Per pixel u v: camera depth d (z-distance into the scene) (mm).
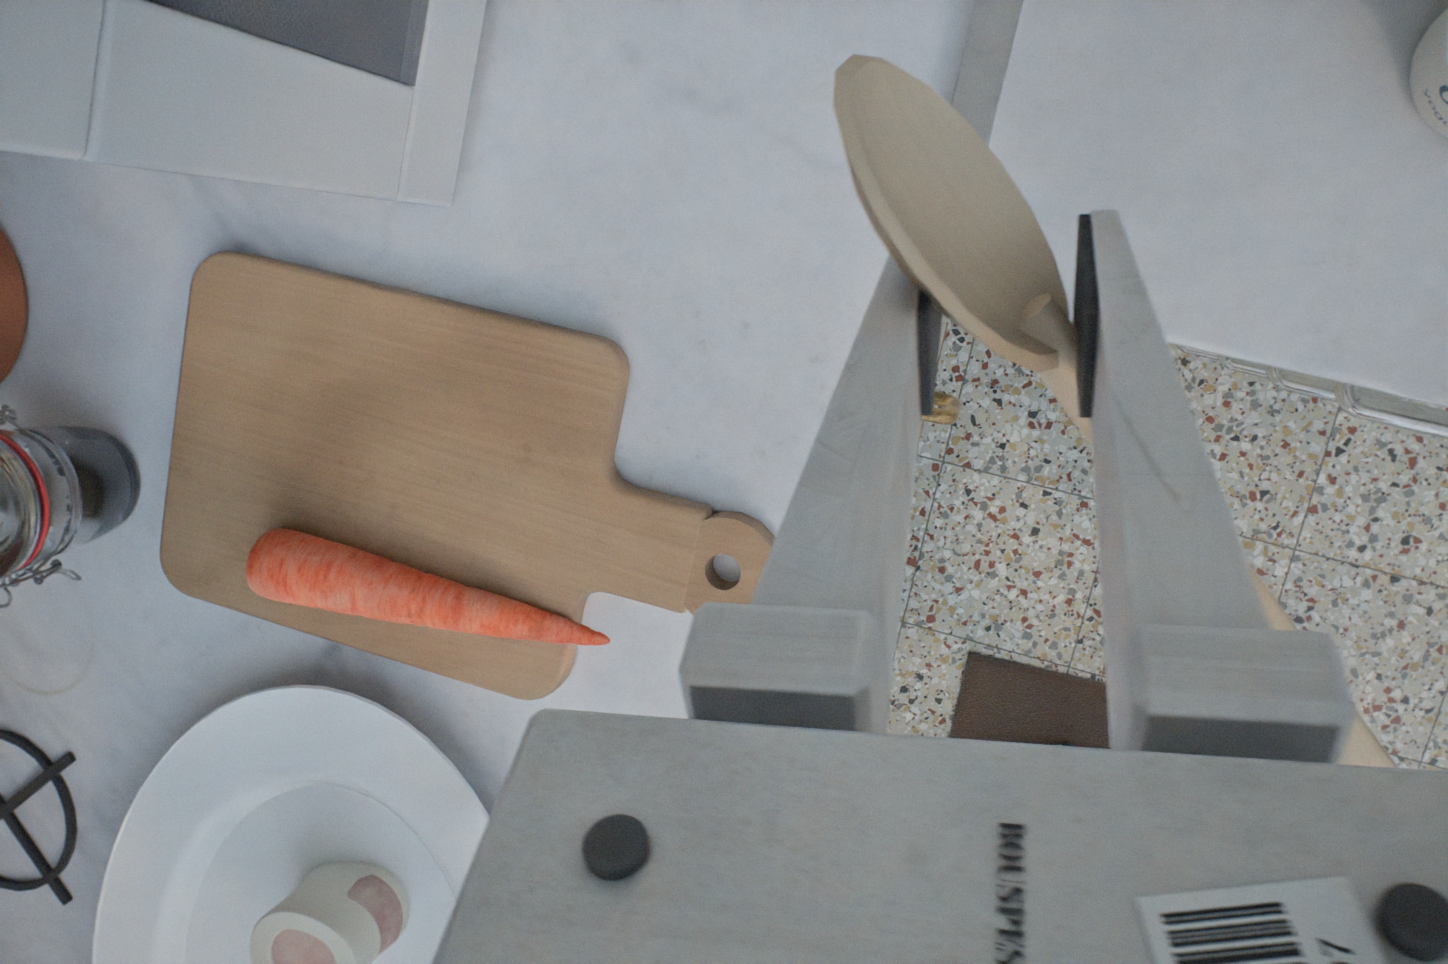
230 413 539
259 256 531
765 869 101
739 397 500
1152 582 128
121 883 583
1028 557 1345
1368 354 433
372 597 507
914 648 1392
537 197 507
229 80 342
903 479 165
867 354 172
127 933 589
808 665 120
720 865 102
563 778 112
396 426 521
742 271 492
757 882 100
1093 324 178
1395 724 1281
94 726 604
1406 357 430
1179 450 146
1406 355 430
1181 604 125
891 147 194
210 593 556
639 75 489
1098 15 436
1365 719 1287
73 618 597
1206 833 98
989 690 1373
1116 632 140
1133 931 93
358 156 419
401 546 529
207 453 545
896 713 1409
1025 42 444
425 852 560
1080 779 104
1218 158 434
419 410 517
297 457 534
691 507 497
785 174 482
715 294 496
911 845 101
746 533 492
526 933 99
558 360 499
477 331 505
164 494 573
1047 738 1366
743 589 496
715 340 499
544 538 513
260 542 516
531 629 507
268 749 553
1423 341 428
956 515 1357
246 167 360
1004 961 92
